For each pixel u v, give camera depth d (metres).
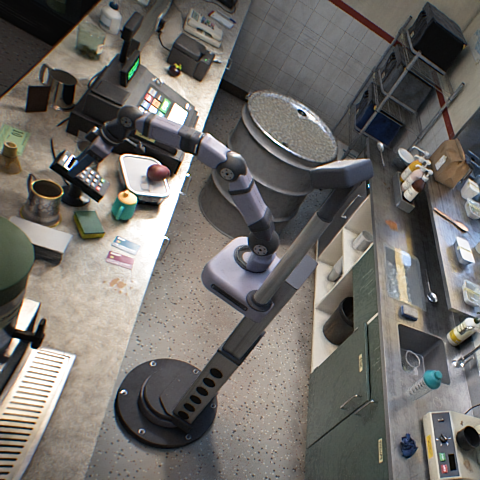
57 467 1.214
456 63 4.077
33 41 3.288
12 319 1.026
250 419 2.661
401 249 2.937
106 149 1.385
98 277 1.582
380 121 4.208
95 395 1.368
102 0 2.461
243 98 4.434
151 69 2.380
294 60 4.224
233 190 1.512
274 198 3.143
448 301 2.666
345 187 1.262
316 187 1.294
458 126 3.662
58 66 2.011
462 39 3.766
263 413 2.731
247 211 1.568
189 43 2.482
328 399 2.613
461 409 2.410
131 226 1.779
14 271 0.930
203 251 3.141
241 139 2.954
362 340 2.533
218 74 2.725
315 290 3.411
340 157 4.586
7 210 1.521
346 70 4.342
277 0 3.840
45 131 1.781
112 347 1.480
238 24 3.228
